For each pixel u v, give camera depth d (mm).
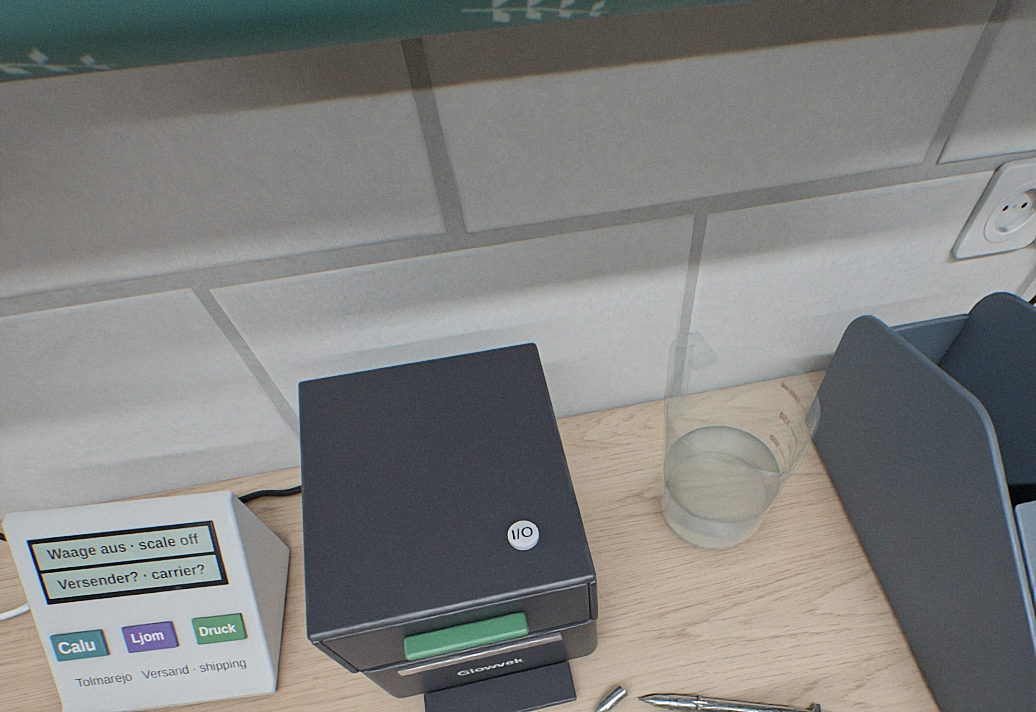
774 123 417
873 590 548
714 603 540
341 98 346
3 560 548
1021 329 480
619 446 612
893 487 491
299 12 157
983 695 438
